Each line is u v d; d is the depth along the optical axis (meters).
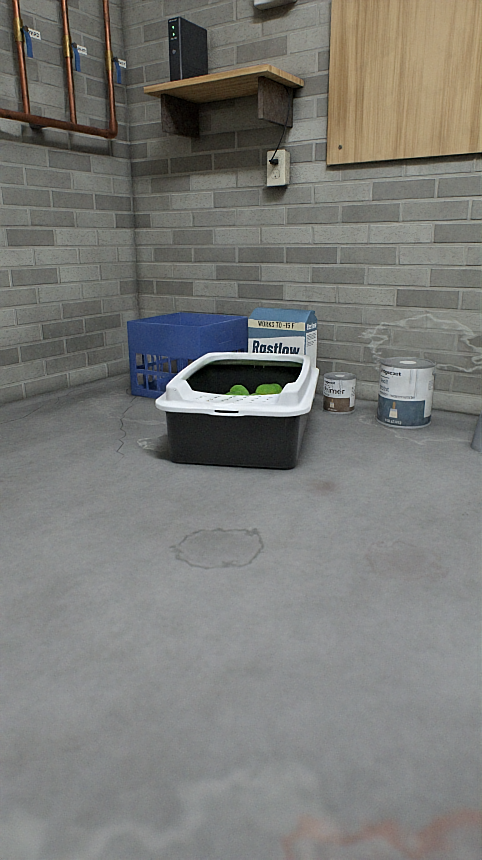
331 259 2.092
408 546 1.125
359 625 0.895
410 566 1.056
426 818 0.595
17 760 0.666
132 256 2.557
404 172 1.885
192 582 1.011
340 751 0.674
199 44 2.059
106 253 2.431
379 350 2.080
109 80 2.211
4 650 0.846
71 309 2.324
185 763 0.660
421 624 0.896
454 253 1.865
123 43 2.332
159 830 0.585
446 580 1.011
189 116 2.189
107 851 0.565
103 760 0.665
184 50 2.001
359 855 0.560
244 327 2.268
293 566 1.059
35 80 2.037
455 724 0.710
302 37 1.952
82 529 1.202
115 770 0.652
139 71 2.327
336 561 1.074
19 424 1.904
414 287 1.959
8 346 2.113
